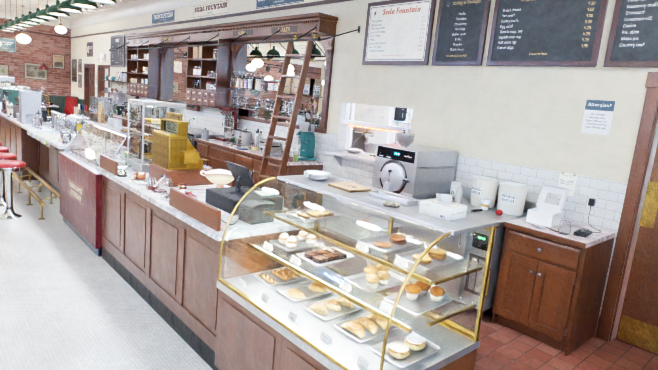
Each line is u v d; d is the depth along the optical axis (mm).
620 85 3698
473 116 4676
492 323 3969
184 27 9409
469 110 4706
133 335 3243
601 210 3843
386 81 5504
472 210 4085
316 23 5948
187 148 3916
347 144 10089
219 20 8352
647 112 3551
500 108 4458
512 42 4296
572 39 3909
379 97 5598
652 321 3656
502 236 3877
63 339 3111
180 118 3862
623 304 3801
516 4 4252
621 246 3724
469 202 4510
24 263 4286
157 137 3981
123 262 4110
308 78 6430
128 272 4036
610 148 3772
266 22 6746
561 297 3503
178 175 3866
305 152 6355
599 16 3744
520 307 3747
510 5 4294
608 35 3745
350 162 6021
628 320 3779
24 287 3809
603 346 3746
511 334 3800
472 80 4665
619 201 3741
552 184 4128
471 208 4231
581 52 3861
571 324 3469
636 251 3715
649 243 3647
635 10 3563
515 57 4282
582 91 3909
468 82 4700
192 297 3109
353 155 5814
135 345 3122
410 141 4533
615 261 3761
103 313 3508
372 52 5591
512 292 3791
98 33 13534
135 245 3877
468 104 4711
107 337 3186
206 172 3770
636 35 3565
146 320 3465
